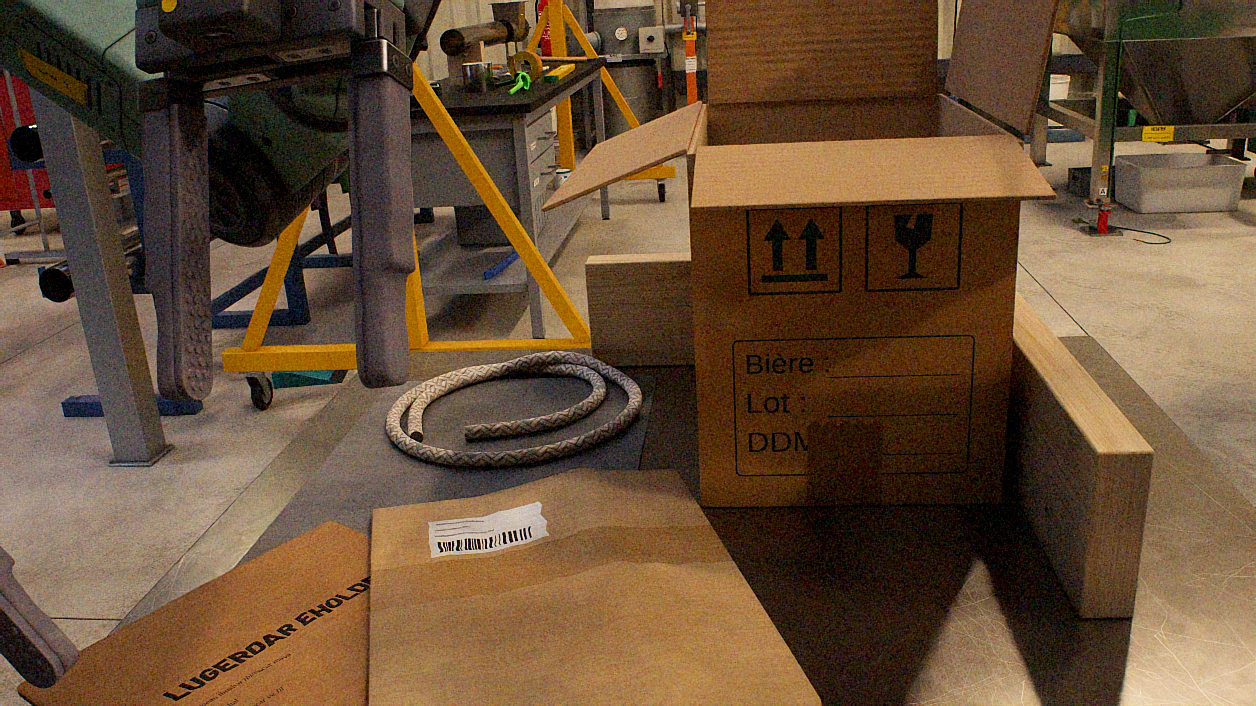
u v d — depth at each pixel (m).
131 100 0.575
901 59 0.840
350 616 0.595
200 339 0.351
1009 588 0.592
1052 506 0.606
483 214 4.441
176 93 0.351
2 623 0.316
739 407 0.679
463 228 4.067
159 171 0.346
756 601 0.589
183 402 3.115
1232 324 3.342
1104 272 3.980
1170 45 4.359
